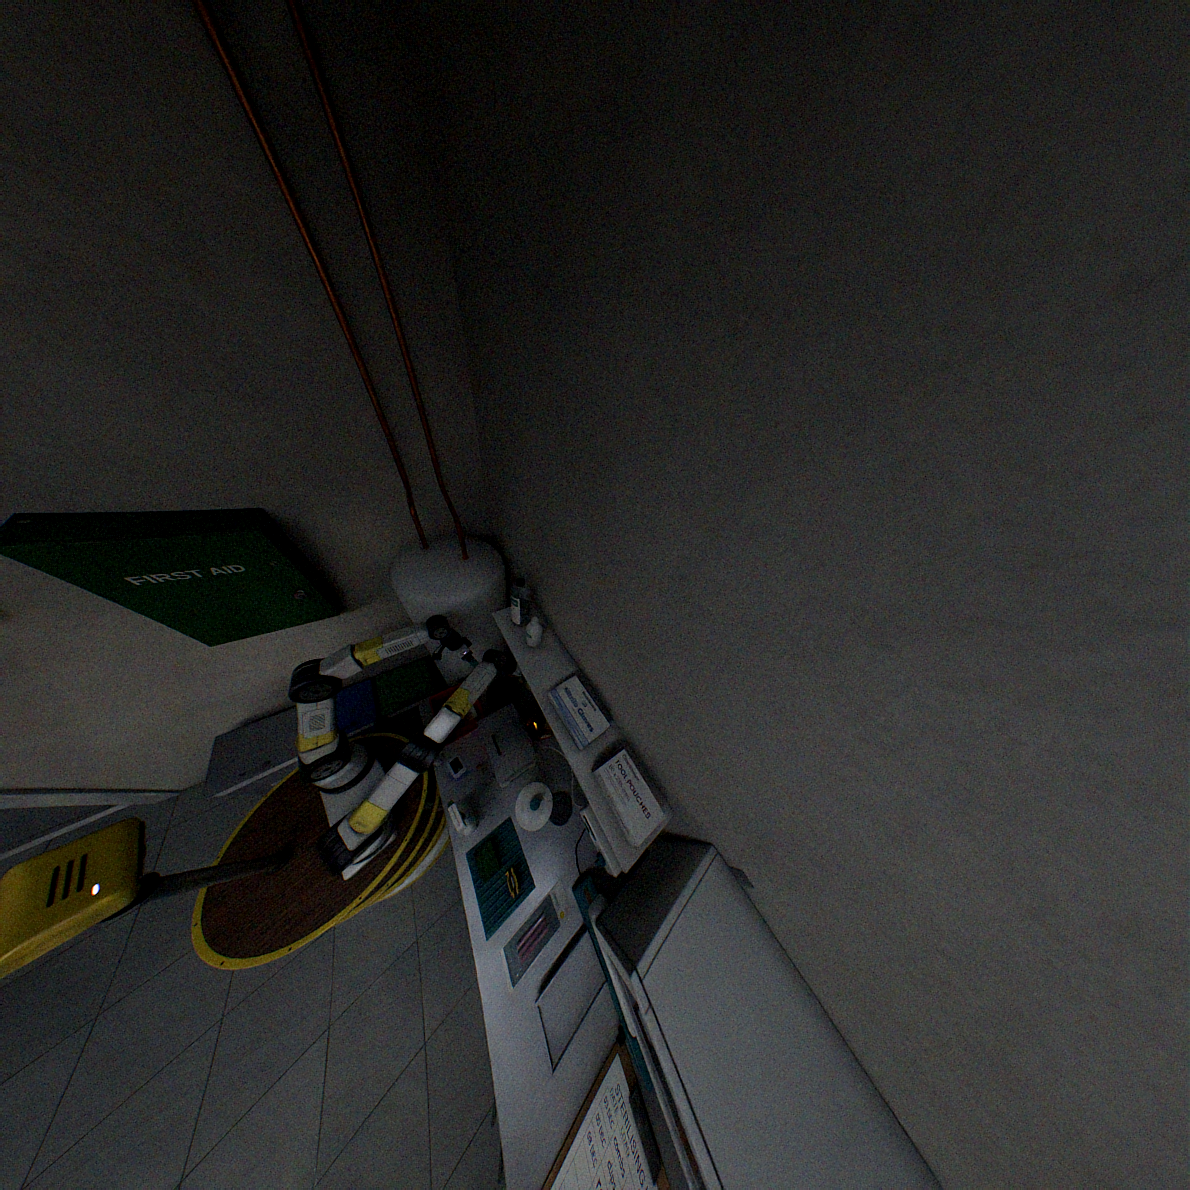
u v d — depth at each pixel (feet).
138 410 2.364
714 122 0.917
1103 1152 1.050
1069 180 0.587
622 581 2.013
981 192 0.637
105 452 2.433
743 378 1.006
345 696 5.226
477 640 4.256
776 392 0.943
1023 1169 1.251
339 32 1.961
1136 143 0.556
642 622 1.973
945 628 0.816
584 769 2.596
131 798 4.832
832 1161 1.521
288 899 2.867
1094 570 0.650
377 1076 3.943
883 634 0.920
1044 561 0.682
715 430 1.135
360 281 2.437
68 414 2.277
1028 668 0.745
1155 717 0.670
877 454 0.808
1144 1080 0.915
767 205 0.860
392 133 2.175
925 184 0.677
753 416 1.014
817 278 0.813
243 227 2.109
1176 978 0.800
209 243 2.093
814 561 1.000
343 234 2.283
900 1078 1.527
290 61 1.935
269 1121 3.761
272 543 2.936
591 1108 2.487
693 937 1.817
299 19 1.822
